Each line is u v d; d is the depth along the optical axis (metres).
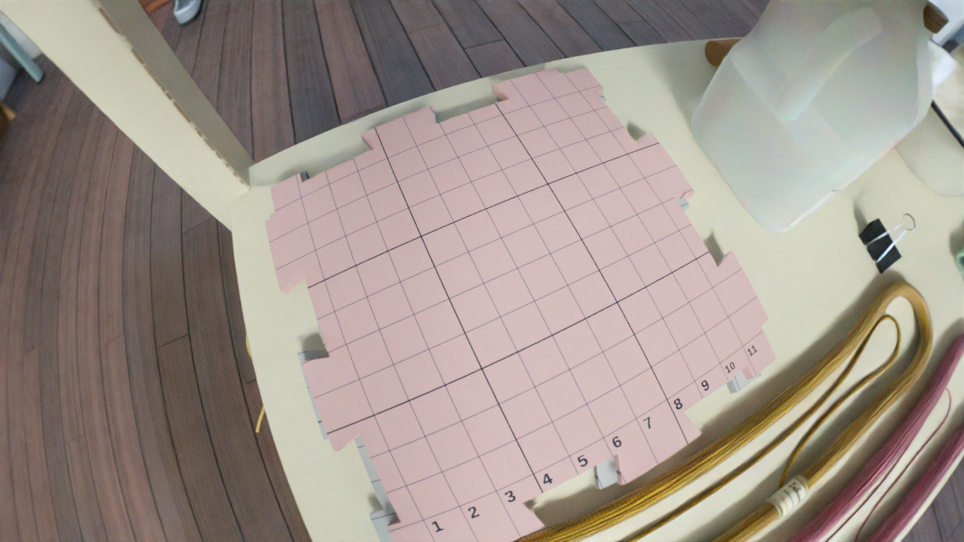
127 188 0.601
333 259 0.285
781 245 0.309
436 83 0.647
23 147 0.695
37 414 0.437
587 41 0.690
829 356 0.260
